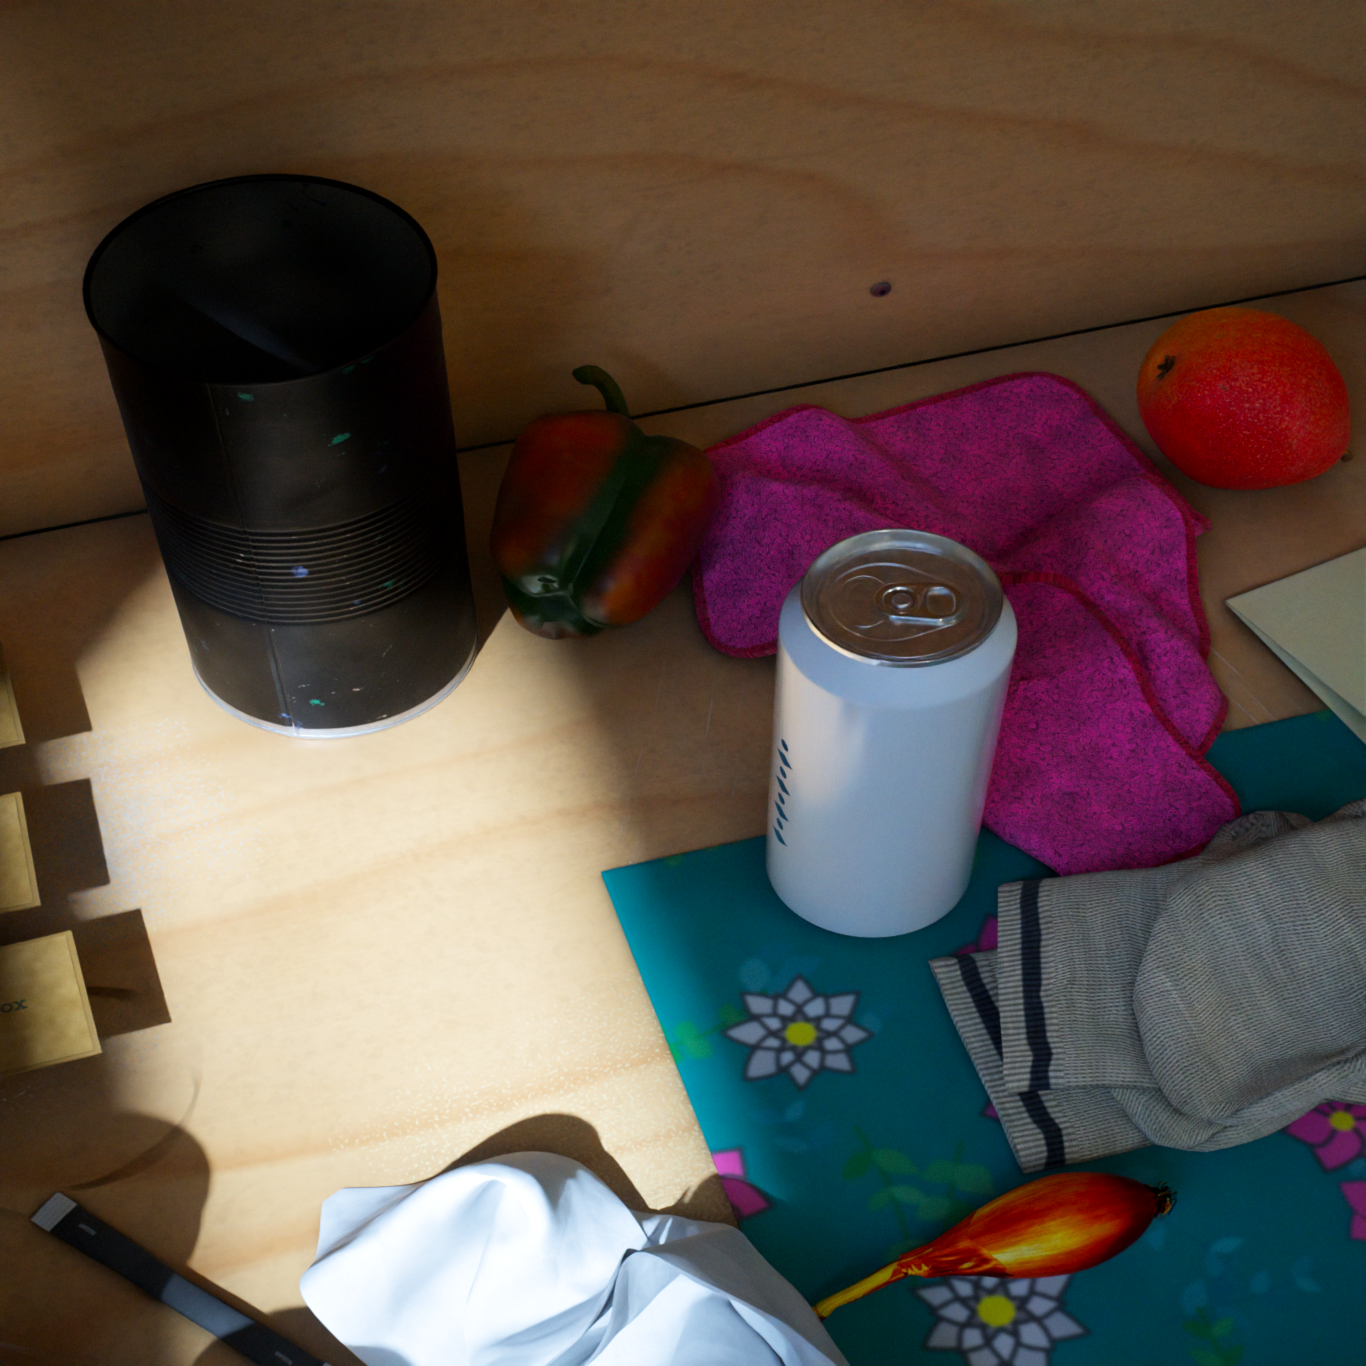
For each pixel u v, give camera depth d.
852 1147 0.770
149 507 0.809
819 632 0.695
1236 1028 0.754
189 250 0.789
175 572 0.827
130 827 0.851
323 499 0.765
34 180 0.800
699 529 0.884
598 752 0.872
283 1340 0.726
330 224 0.789
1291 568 0.929
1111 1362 0.725
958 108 0.887
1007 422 0.972
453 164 0.844
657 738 0.876
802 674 0.706
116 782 0.863
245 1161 0.769
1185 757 0.858
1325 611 0.905
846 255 0.935
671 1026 0.798
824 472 0.941
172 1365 0.727
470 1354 0.710
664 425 0.976
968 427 0.970
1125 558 0.906
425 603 0.836
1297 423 0.905
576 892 0.834
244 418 0.729
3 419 0.886
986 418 0.973
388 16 0.784
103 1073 0.789
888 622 0.703
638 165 0.867
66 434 0.901
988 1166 0.766
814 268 0.936
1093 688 0.856
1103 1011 0.768
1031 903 0.802
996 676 0.705
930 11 0.845
